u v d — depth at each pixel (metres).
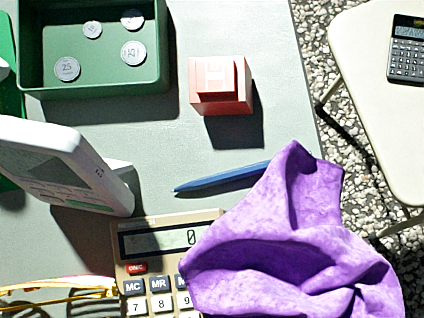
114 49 0.345
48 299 0.330
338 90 1.083
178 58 0.349
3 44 0.344
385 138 0.626
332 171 0.343
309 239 0.299
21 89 0.319
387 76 0.627
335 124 1.075
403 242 1.054
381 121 0.628
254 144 0.345
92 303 0.331
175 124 0.345
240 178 0.336
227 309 0.300
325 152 1.069
